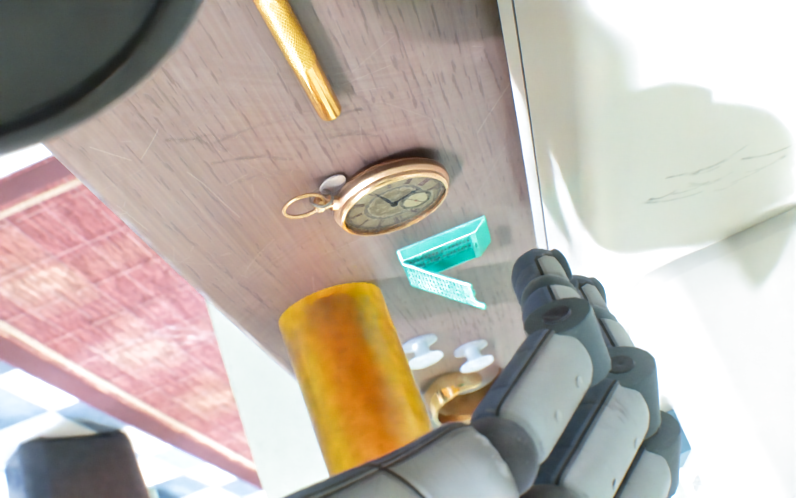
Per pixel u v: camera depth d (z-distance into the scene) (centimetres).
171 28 11.2
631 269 33.0
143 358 236.2
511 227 47.1
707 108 24.5
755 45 22.5
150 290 207.7
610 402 20.1
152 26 11.1
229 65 30.1
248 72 30.7
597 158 25.6
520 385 18.0
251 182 36.2
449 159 39.5
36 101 11.7
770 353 31.5
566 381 18.4
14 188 161.5
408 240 44.7
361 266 45.4
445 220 44.1
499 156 40.7
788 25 22.2
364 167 37.9
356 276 46.2
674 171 27.2
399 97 34.6
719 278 32.9
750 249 33.0
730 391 31.4
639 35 20.5
